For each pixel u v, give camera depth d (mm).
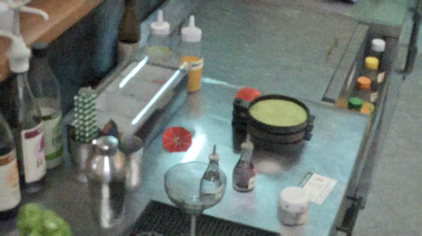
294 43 2332
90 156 1488
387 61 2585
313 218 1613
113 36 2086
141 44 2228
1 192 1495
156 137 1839
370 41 2567
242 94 1926
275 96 1901
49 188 1642
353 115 1985
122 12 2107
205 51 2263
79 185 1658
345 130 1919
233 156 1791
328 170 1766
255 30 2410
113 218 1534
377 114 2368
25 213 1343
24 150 1561
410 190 3254
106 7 1999
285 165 1773
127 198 1631
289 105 1880
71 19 1835
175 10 2440
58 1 1872
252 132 1825
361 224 3039
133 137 1647
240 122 1882
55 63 1799
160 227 1551
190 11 2480
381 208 3135
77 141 1631
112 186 1482
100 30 1997
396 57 2649
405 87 4043
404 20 2627
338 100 2102
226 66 2191
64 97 1886
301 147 1841
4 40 1675
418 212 3125
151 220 1568
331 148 1846
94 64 2011
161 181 1691
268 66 2192
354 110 2092
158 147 1803
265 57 2239
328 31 2424
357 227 3021
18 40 1463
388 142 3569
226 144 1832
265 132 1814
